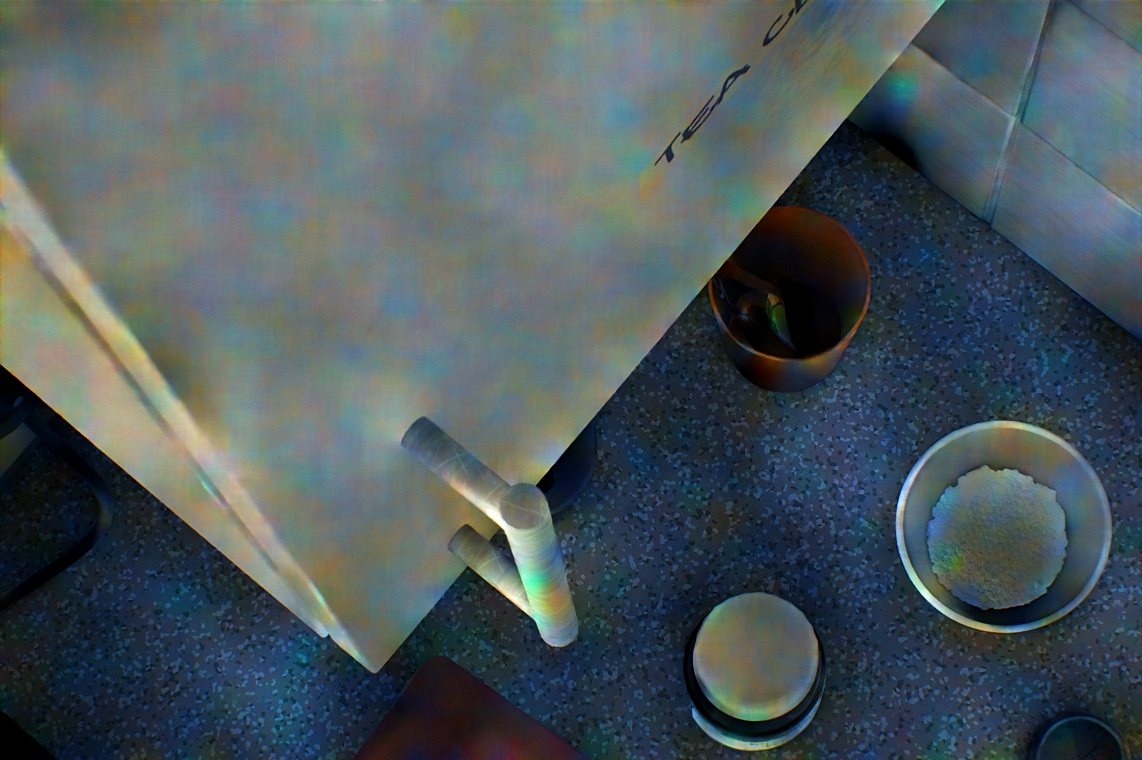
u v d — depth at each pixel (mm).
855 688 1363
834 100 860
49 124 405
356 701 1374
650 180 729
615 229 735
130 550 1400
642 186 726
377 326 612
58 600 1395
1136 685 1356
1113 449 1388
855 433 1397
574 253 716
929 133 1369
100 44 401
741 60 726
